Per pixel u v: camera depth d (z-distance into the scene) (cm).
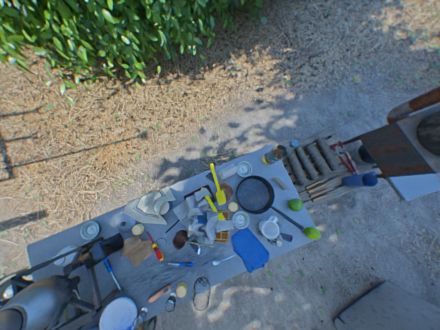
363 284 148.5
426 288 148.7
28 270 69.8
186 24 147.1
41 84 178.4
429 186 115.4
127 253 77.2
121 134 171.1
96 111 175.3
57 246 82.1
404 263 151.5
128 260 80.8
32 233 155.8
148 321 138.4
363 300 141.4
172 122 173.3
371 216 157.6
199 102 176.8
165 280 79.3
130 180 163.0
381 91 177.4
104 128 172.2
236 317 144.6
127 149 168.5
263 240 82.1
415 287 148.7
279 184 85.9
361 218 157.3
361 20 190.2
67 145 169.1
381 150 109.7
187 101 177.0
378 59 182.9
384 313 128.7
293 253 152.1
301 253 151.9
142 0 124.7
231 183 86.7
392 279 149.4
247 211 80.8
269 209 84.5
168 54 143.0
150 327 143.3
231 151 168.1
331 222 156.4
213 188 86.3
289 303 145.8
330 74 181.3
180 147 168.9
